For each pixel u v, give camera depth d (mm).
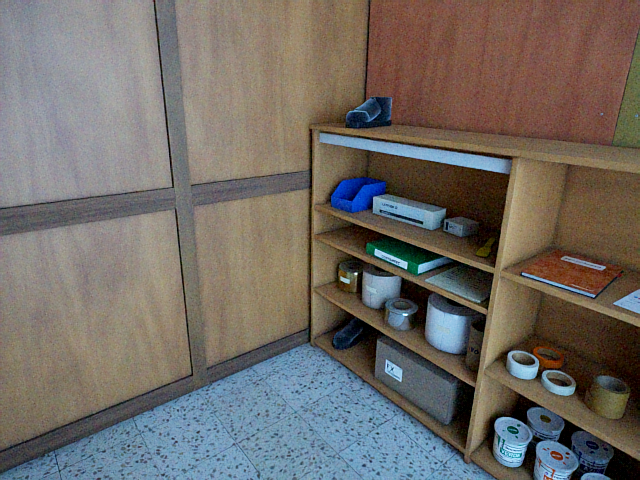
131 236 1697
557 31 1483
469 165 1459
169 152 1700
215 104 1770
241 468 1654
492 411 1702
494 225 1804
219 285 2017
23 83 1355
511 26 1601
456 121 1861
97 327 1709
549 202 1512
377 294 2074
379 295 2073
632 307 1181
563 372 1527
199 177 1811
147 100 1600
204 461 1681
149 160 1663
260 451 1733
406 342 1832
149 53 1562
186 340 1984
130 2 1481
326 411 1956
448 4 1784
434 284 1660
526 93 1605
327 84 2101
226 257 2000
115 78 1514
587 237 1526
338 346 2313
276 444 1769
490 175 1774
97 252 1632
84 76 1454
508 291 1494
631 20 1316
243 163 1925
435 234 1753
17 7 1298
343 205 2064
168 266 1830
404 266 1790
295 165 2109
